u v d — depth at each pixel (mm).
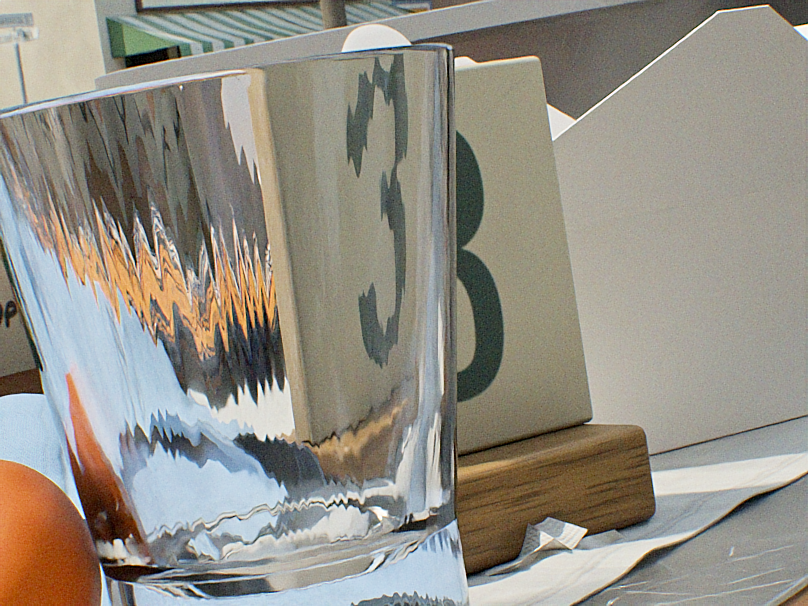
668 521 506
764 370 617
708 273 598
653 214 584
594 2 791
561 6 796
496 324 505
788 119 591
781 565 446
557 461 490
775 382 620
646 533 497
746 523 495
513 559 484
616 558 469
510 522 482
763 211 604
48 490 398
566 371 516
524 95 511
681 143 575
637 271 586
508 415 506
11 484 394
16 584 381
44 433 589
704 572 451
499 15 809
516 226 509
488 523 479
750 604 416
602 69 814
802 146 600
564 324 516
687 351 600
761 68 574
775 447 587
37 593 382
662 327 594
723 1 828
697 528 494
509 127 508
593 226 575
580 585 454
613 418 593
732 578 441
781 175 602
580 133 554
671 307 594
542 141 514
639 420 597
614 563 466
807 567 440
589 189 567
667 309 594
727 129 581
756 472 554
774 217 606
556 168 516
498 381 504
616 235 580
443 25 821
